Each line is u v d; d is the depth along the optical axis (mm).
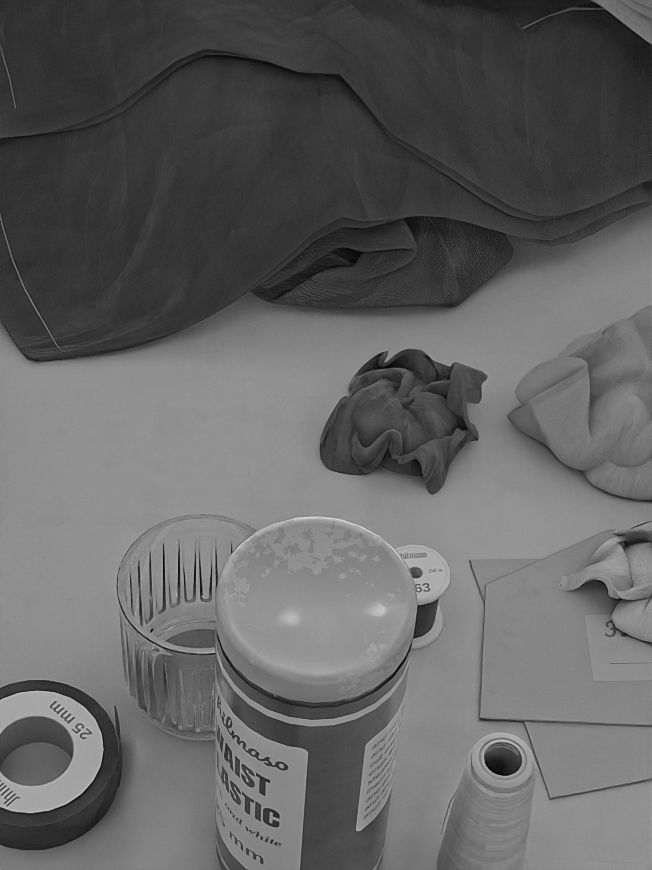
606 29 1194
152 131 1173
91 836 1003
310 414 1168
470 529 1124
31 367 1180
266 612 831
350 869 952
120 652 1067
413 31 1160
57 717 1014
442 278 1199
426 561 1055
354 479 1141
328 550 851
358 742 857
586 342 1135
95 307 1189
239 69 1159
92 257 1193
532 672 1067
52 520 1116
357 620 831
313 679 812
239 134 1157
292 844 919
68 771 996
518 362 1198
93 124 1191
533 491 1142
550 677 1065
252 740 862
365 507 1130
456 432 1137
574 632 1083
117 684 1056
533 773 915
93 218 1192
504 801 910
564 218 1210
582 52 1192
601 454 1134
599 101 1203
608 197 1218
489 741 917
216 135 1158
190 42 1154
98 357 1187
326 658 819
